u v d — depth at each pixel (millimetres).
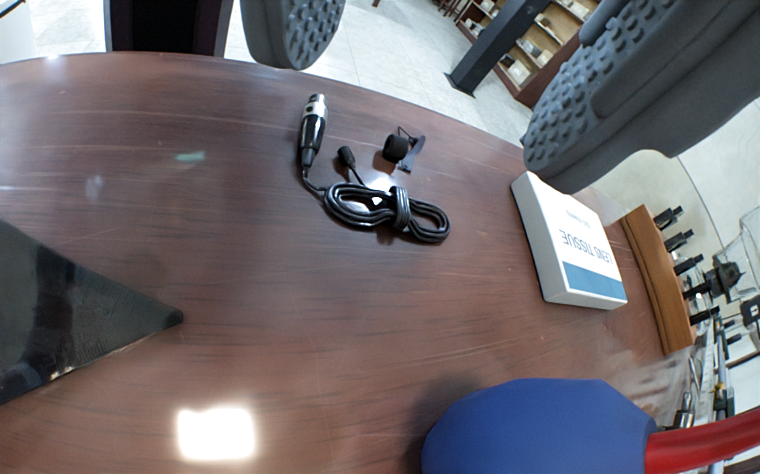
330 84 138
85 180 68
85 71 82
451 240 121
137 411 52
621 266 216
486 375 98
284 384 71
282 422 66
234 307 75
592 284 134
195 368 64
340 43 1944
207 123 97
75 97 76
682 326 191
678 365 230
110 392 51
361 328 87
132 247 69
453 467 53
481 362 100
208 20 378
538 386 56
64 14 1015
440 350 95
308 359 77
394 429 77
